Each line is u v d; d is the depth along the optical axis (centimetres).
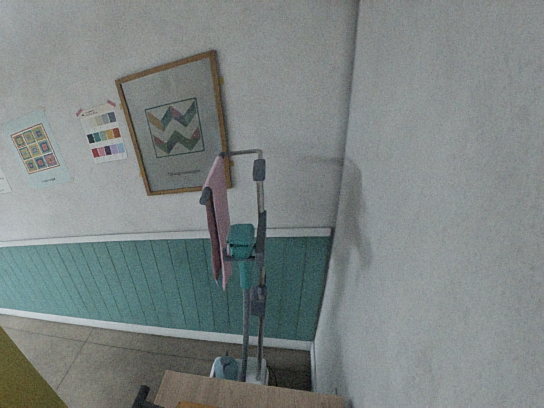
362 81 82.5
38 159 177.5
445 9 39.1
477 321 34.3
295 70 99.6
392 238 64.2
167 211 166.7
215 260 114.0
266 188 134.5
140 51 116.7
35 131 164.6
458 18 36.3
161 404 110.7
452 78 38.9
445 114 41.4
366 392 76.1
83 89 137.7
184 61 111.4
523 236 27.4
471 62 34.5
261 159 94.8
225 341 217.1
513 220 28.7
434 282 45.5
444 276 42.5
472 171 35.6
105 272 221.3
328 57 92.8
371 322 77.0
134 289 220.8
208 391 108.8
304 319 174.0
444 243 42.7
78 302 261.8
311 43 92.3
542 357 24.5
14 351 133.6
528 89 26.1
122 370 227.8
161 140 139.3
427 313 47.3
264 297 123.6
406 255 56.6
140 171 154.4
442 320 42.5
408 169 55.3
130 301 231.9
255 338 202.1
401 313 58.0
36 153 175.0
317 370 161.0
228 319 201.6
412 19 49.4
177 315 220.5
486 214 33.1
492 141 31.7
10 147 179.6
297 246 145.8
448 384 39.6
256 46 99.7
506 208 29.8
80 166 169.5
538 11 24.1
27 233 229.2
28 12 121.7
